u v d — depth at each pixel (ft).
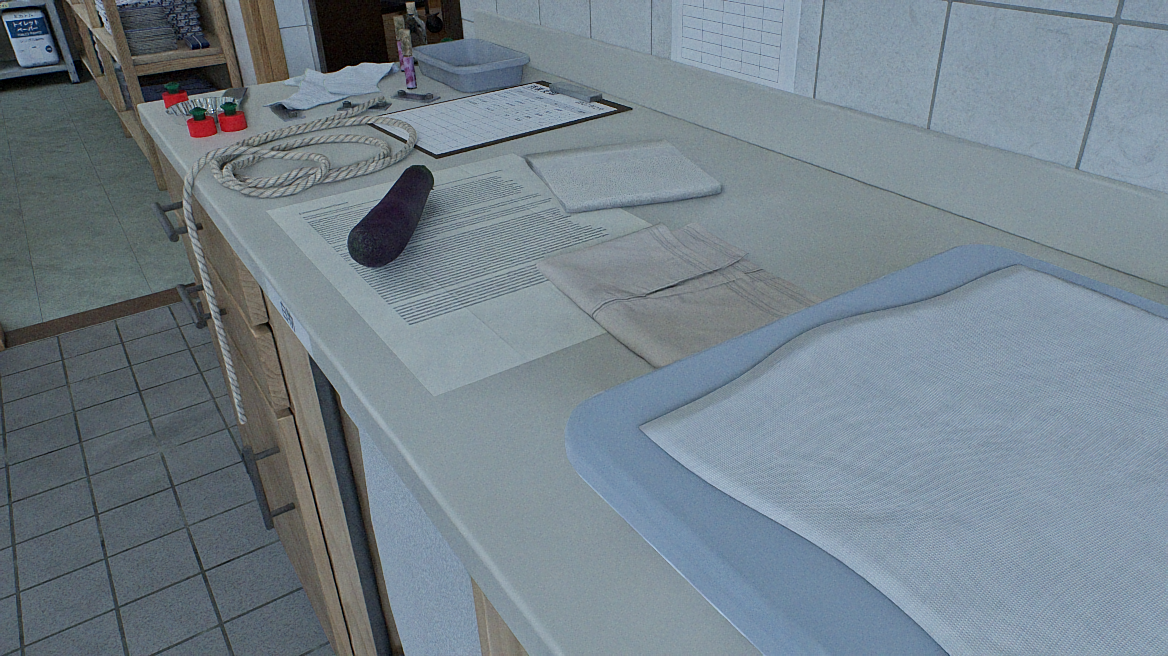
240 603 4.999
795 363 1.470
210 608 4.972
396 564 3.382
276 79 8.071
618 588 1.369
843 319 1.598
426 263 2.468
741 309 2.110
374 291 2.321
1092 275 2.273
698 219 2.694
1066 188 2.335
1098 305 1.614
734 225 2.643
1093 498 1.154
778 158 3.183
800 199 2.816
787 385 1.411
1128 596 1.005
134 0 11.251
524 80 4.373
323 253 2.553
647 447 1.286
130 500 5.835
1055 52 2.309
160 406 6.829
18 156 12.817
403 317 2.187
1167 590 1.011
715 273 2.309
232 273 3.251
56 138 13.593
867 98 2.877
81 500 5.851
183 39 11.624
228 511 5.704
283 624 4.851
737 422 1.326
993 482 1.188
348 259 2.510
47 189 11.473
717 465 1.236
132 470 6.121
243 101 4.178
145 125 4.120
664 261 2.363
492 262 2.460
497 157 3.295
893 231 2.565
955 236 2.519
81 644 4.772
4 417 6.766
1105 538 1.088
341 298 2.293
